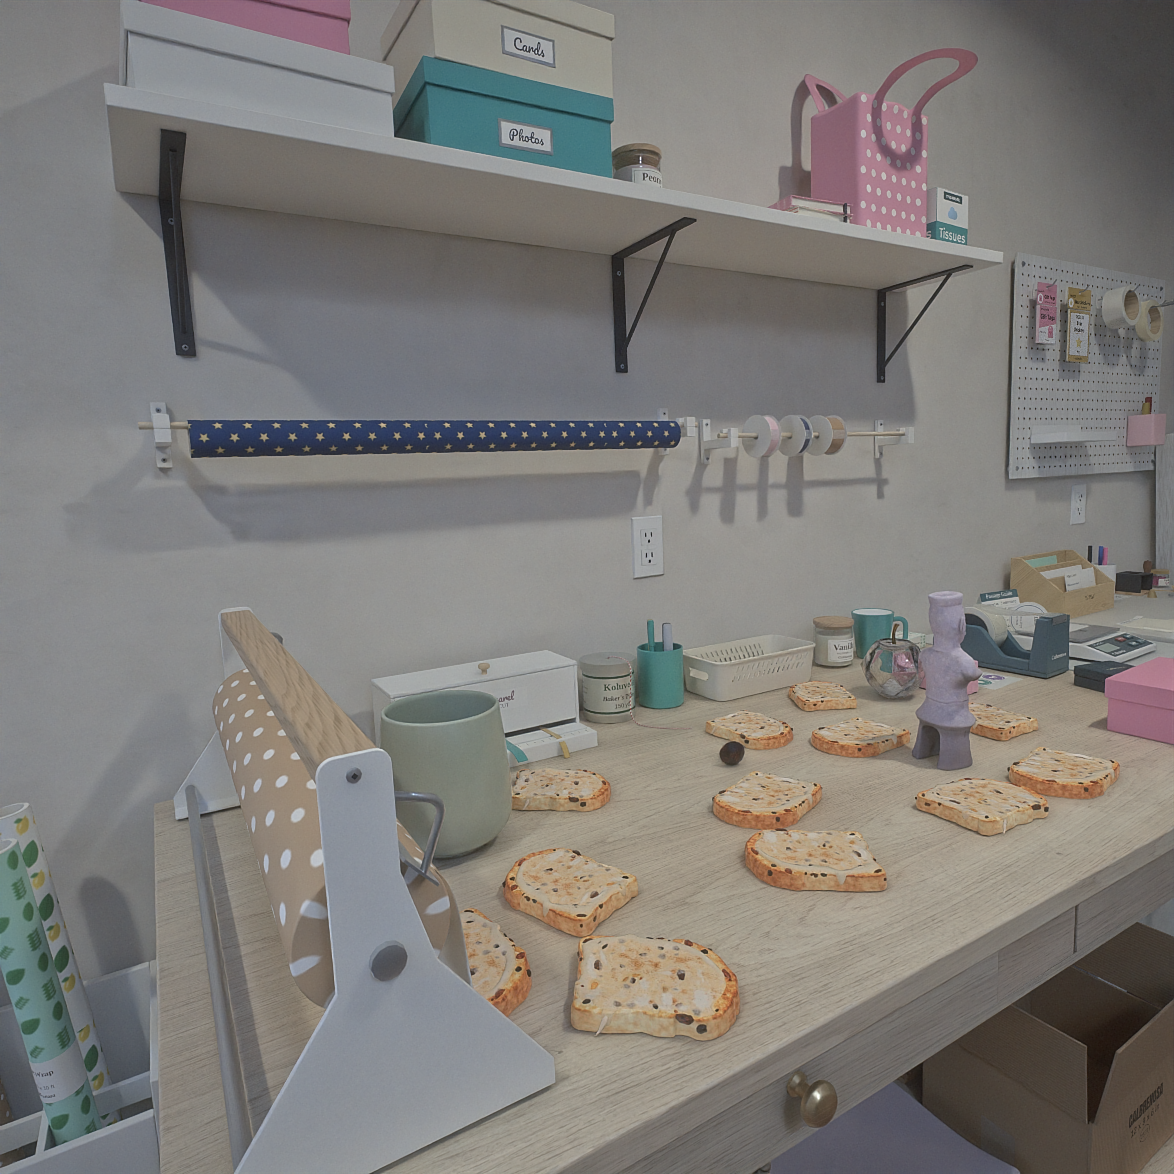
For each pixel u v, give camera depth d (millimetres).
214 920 668
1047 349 1965
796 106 1497
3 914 773
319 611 1123
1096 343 2080
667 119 1350
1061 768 956
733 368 1477
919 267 1486
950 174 1747
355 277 1106
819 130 1405
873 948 642
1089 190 2037
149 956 1050
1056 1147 1000
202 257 1006
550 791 957
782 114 1481
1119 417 2176
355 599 1148
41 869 888
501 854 834
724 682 1350
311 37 863
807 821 881
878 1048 647
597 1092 504
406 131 1013
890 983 599
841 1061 624
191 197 980
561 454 1303
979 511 1919
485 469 1235
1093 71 1996
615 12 1279
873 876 725
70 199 930
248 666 718
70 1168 786
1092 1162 967
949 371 1809
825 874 731
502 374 1235
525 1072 496
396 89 1041
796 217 1205
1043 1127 1013
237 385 1041
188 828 936
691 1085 506
